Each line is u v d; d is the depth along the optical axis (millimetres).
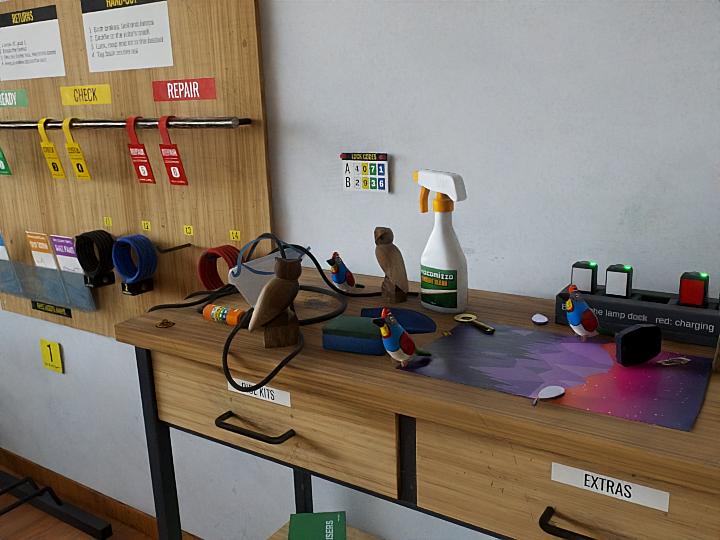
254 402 1003
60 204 1879
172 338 1036
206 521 1867
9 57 1853
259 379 985
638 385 809
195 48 1471
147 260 1642
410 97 1232
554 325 1025
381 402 836
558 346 938
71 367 2068
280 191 1452
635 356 862
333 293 1204
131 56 1587
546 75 1090
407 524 1468
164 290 1716
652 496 700
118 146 1687
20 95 1865
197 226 1595
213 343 1005
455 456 825
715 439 682
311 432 952
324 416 931
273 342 978
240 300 1214
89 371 2018
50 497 2176
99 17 1617
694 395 777
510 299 1159
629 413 741
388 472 890
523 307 1114
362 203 1342
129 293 1665
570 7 1047
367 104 1285
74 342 2027
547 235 1149
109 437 2040
